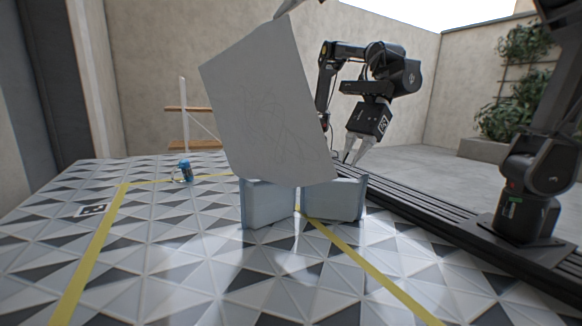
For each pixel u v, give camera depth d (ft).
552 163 1.161
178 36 9.441
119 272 1.177
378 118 1.725
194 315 0.967
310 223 1.728
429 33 16.972
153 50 9.148
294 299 1.066
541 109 1.242
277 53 1.359
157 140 9.995
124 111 9.174
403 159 14.099
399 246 1.500
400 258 1.384
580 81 1.104
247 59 1.424
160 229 1.563
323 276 1.214
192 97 10.254
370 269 1.280
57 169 4.859
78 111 4.815
